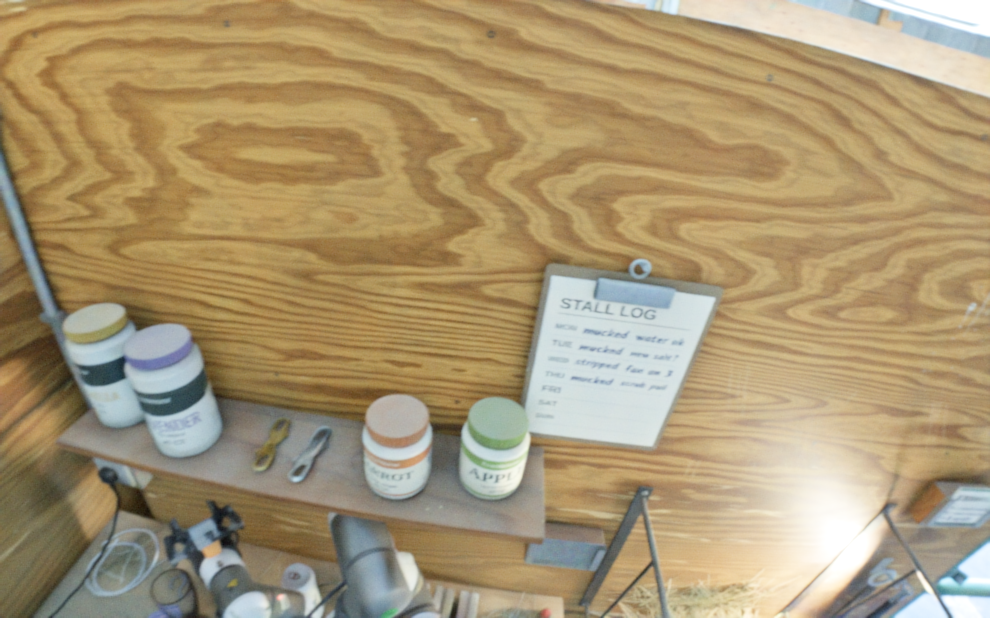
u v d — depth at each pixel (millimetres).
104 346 587
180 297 648
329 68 465
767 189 478
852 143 437
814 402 621
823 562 834
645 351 587
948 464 661
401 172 518
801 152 451
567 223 528
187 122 509
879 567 828
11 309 712
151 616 809
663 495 757
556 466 743
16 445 740
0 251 676
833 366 586
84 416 665
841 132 433
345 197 541
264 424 706
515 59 443
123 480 864
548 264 558
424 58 451
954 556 802
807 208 482
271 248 588
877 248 492
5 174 552
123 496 1047
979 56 2449
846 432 645
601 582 919
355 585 546
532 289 578
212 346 691
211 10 440
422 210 539
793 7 2540
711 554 840
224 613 565
